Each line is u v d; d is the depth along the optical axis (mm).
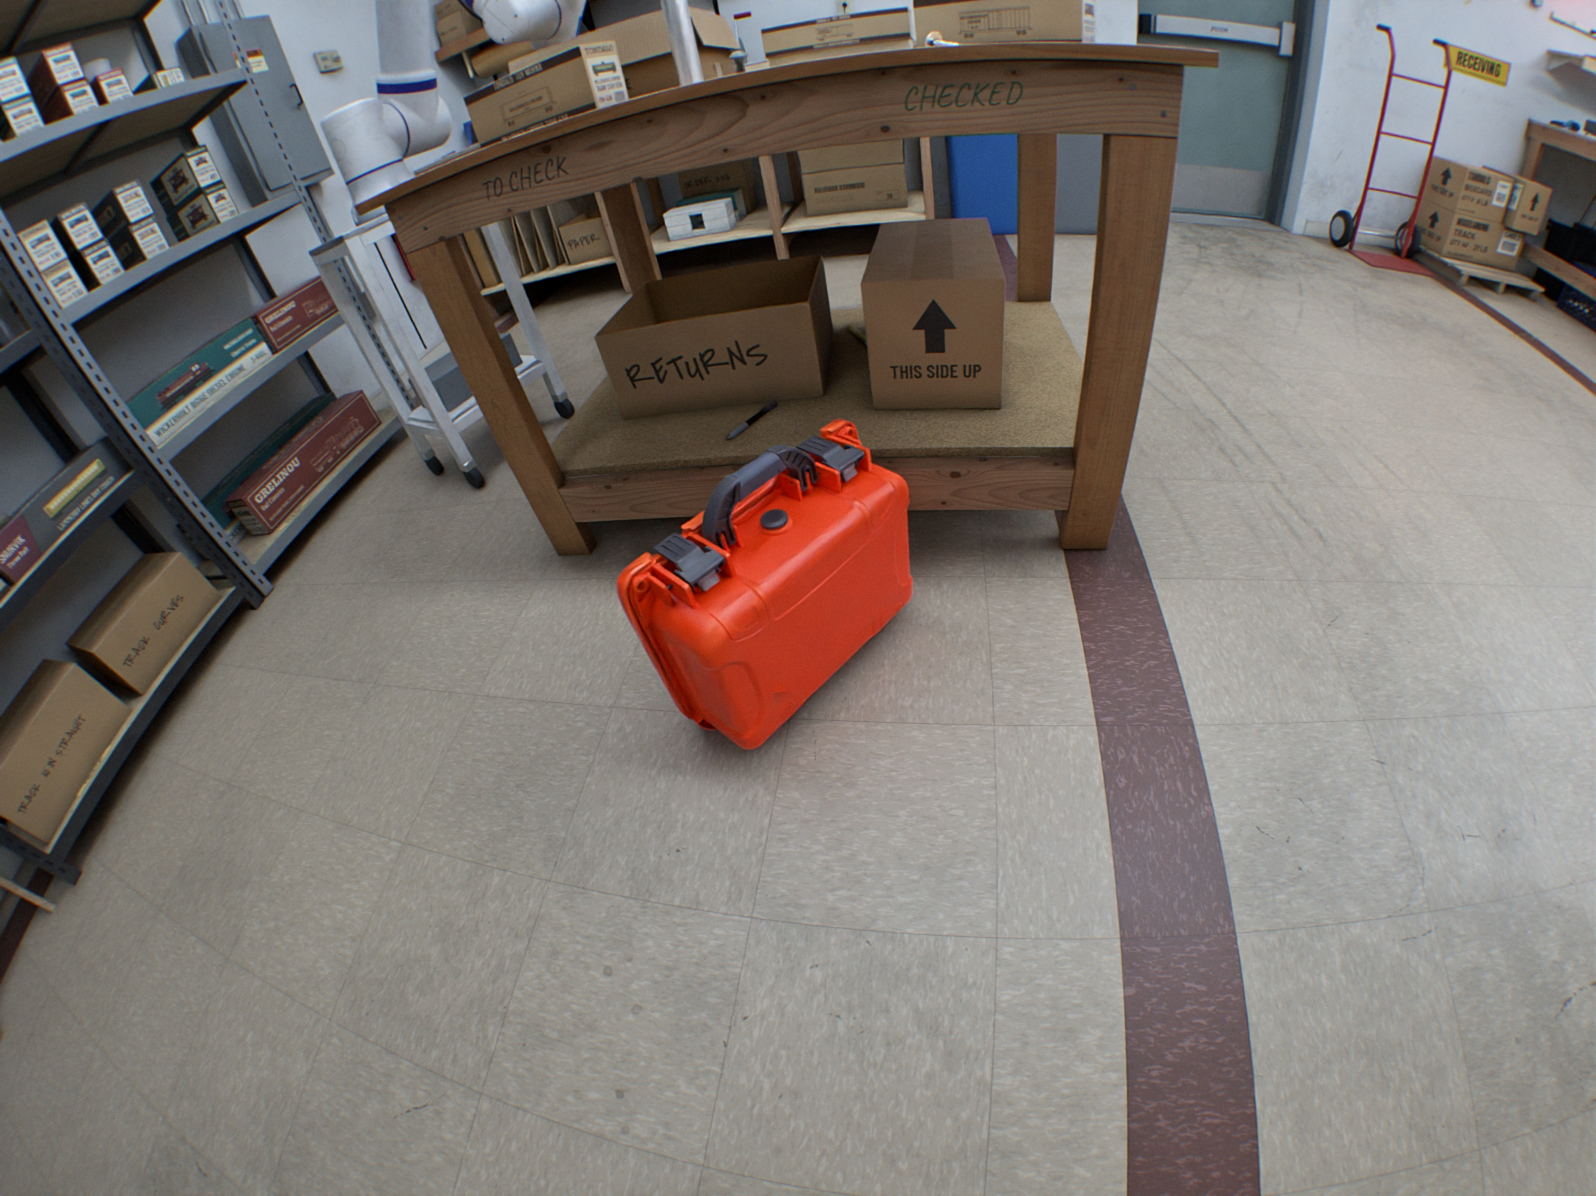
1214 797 701
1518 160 1614
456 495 1583
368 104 975
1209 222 2544
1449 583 832
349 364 2078
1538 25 1088
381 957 711
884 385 1061
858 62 533
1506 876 499
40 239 689
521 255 2638
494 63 2213
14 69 471
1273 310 1704
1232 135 2305
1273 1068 466
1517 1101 325
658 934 710
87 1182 403
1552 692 633
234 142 1308
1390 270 1994
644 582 690
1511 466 1007
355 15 1636
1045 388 1083
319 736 1031
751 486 709
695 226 2591
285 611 1367
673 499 1117
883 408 1098
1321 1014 486
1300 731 730
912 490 1021
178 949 719
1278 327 1607
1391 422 1188
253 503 1429
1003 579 1034
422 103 1090
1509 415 1147
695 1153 522
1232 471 1140
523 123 790
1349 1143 383
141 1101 522
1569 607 720
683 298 1356
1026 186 1189
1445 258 1925
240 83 1077
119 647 1023
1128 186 600
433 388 1357
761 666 747
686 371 1155
